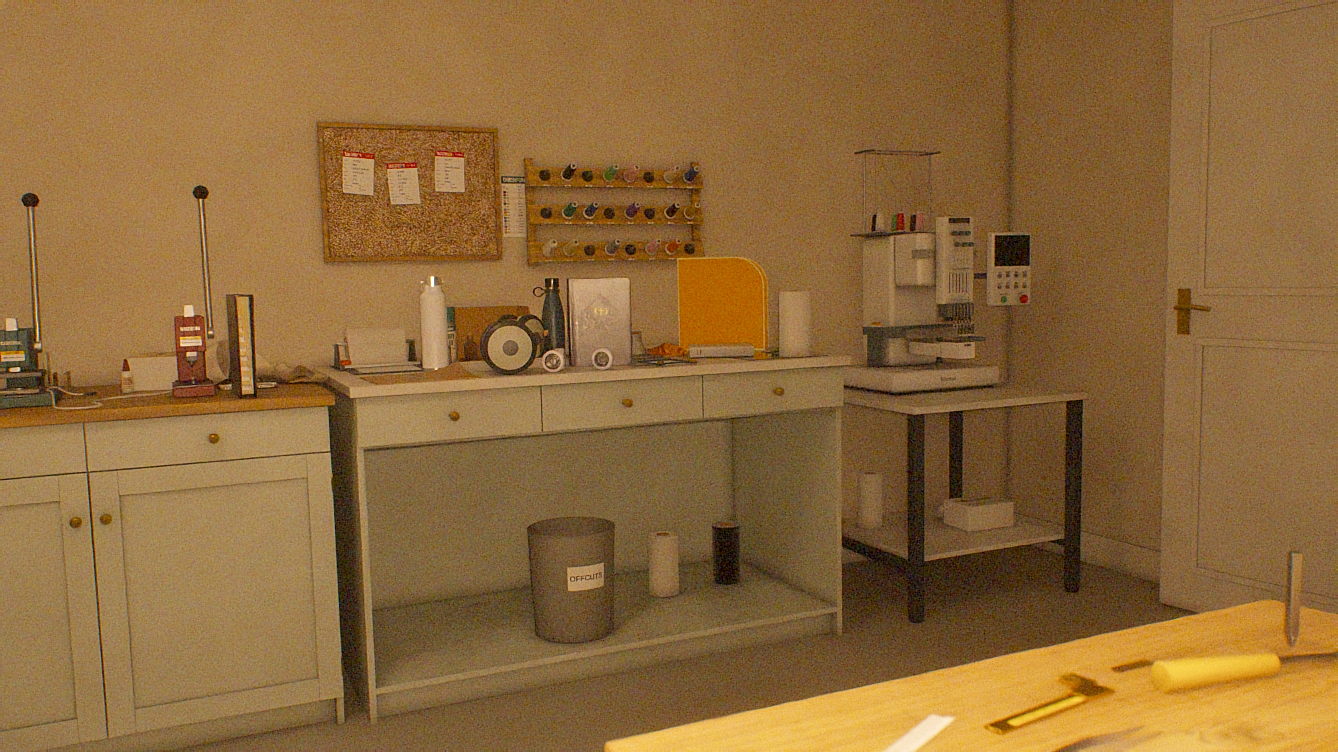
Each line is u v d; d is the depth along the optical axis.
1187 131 3.481
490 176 3.557
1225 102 3.370
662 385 3.095
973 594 3.852
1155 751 0.555
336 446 3.112
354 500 2.856
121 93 3.097
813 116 4.069
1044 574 4.080
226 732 2.768
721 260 3.626
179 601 2.648
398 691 2.903
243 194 3.255
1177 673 0.626
